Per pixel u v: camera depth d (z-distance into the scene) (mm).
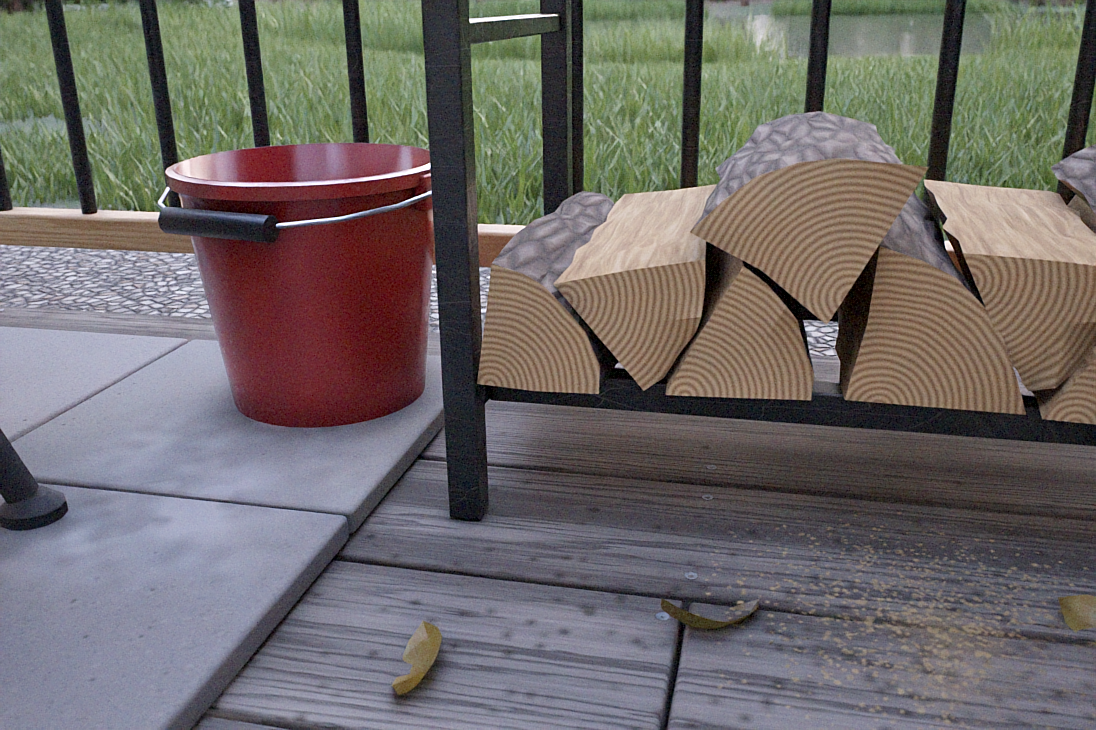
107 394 835
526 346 616
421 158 827
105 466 705
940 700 490
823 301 564
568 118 842
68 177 2112
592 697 496
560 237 685
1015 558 612
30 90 3929
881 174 536
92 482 683
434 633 532
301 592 577
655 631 547
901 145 2167
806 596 577
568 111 840
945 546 627
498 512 676
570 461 749
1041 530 644
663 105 3077
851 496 695
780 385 592
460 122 574
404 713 487
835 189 544
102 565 580
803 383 591
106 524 626
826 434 789
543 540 640
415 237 750
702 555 620
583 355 610
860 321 622
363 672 517
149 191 1902
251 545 600
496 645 537
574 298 607
